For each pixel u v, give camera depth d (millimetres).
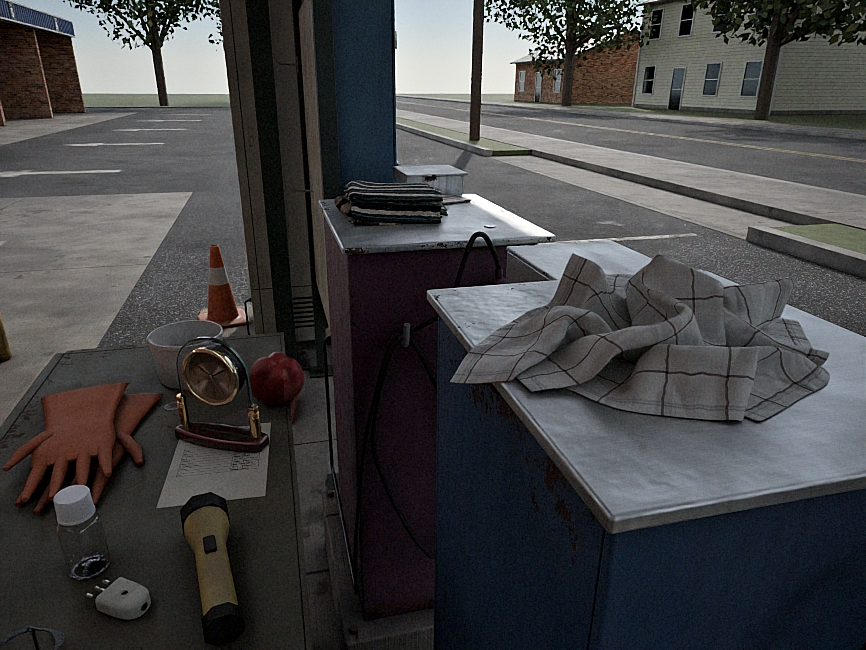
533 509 433
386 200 1230
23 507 726
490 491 526
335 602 1573
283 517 711
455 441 624
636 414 403
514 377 446
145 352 1145
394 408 1201
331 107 1695
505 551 501
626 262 771
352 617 1398
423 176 1522
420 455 1256
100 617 577
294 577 624
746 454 360
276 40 2686
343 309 1215
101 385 965
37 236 5706
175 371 992
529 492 438
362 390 1169
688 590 357
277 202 2777
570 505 374
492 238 1111
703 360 413
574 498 368
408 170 1589
